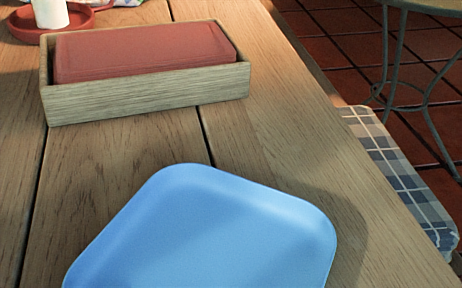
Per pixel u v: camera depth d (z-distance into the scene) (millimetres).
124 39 569
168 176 428
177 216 405
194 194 428
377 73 2177
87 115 512
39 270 360
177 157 474
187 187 434
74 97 495
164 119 528
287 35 1444
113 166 459
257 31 731
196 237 387
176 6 804
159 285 349
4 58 631
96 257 359
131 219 393
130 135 501
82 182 440
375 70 2200
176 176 433
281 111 548
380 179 456
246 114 540
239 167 463
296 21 2648
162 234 389
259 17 777
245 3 827
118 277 354
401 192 792
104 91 502
